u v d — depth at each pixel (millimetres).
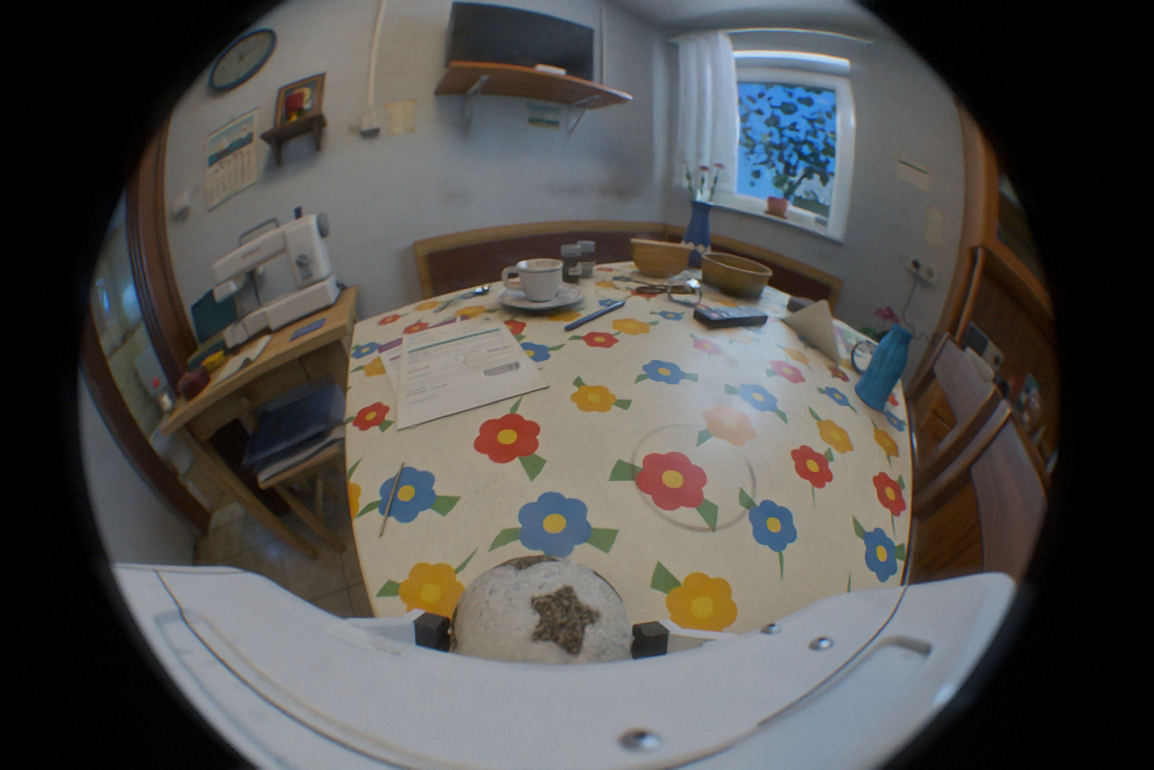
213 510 600
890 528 118
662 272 602
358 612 559
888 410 241
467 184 761
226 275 300
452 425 230
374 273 750
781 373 303
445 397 257
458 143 648
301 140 325
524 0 276
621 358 318
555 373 293
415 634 65
